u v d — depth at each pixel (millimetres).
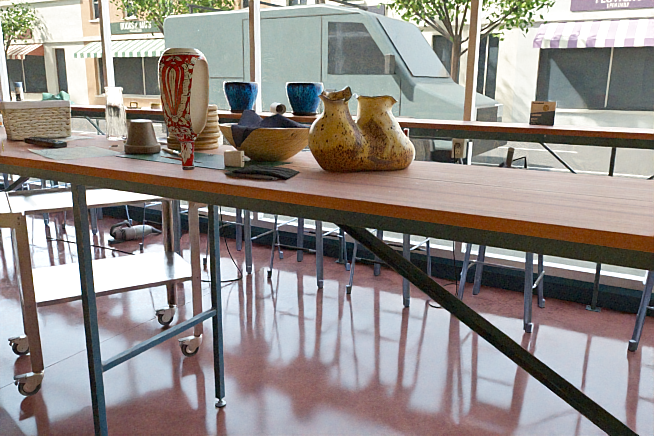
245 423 2184
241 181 1309
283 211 1225
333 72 8201
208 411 2261
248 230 3865
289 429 2149
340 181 1323
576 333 3006
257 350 2779
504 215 995
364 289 3617
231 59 9091
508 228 976
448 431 2146
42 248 4428
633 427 2183
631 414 2269
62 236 4775
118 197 2532
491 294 3553
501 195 1175
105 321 3096
